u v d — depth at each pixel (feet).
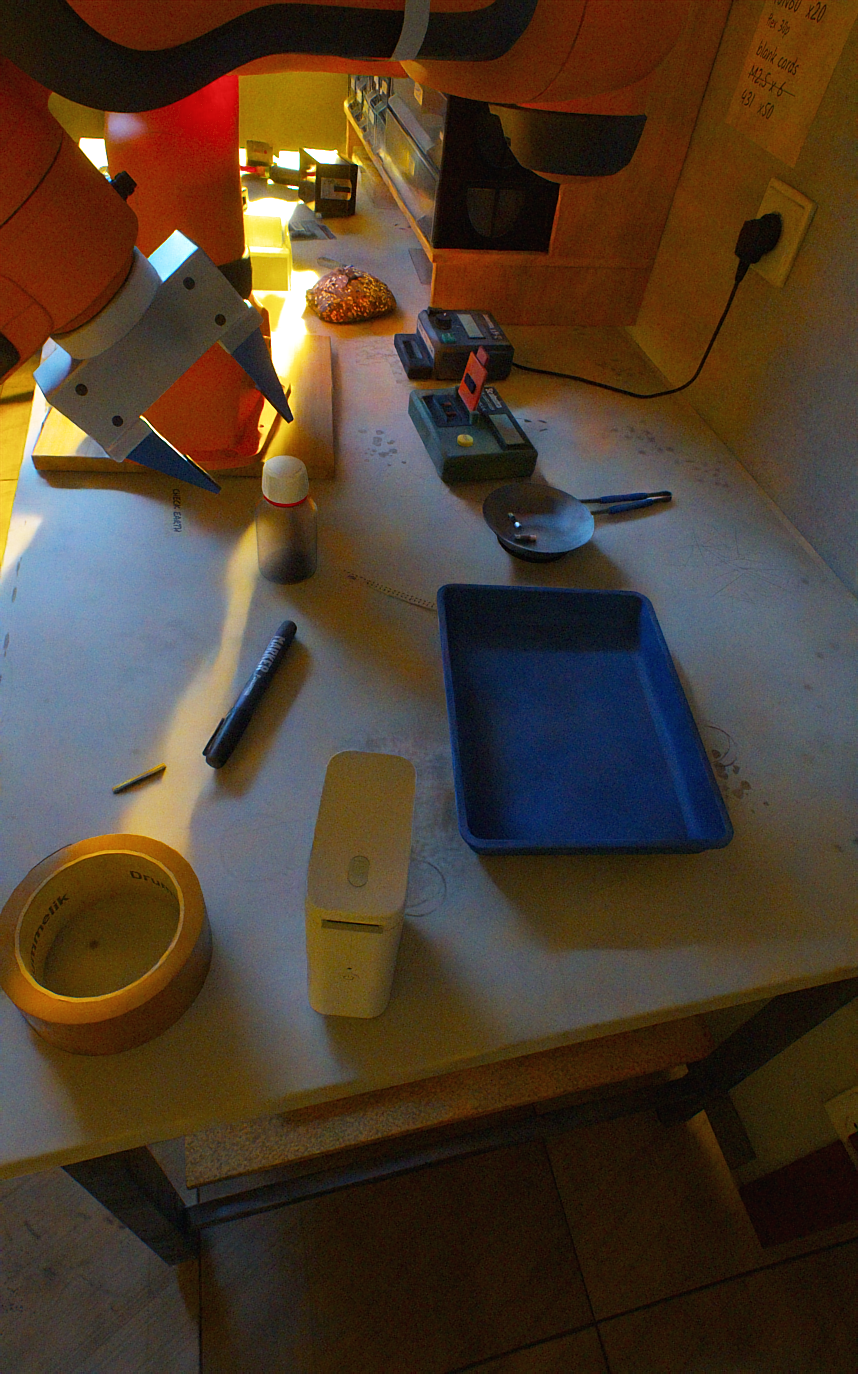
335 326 3.273
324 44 1.022
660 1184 3.431
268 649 1.922
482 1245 3.212
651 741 1.907
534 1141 3.487
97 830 1.598
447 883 1.606
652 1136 3.555
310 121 8.480
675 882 1.666
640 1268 3.222
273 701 1.879
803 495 2.681
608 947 1.550
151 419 2.332
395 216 4.262
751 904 1.651
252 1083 1.316
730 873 1.696
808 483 2.652
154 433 1.538
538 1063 3.129
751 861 1.723
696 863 1.704
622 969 1.523
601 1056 3.174
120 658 1.916
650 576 2.368
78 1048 1.289
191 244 1.358
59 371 1.380
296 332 3.196
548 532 2.394
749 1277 3.246
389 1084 1.392
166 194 2.115
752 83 2.726
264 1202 2.769
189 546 2.225
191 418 2.335
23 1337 2.892
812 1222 2.971
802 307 2.599
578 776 1.811
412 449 2.696
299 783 1.730
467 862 1.644
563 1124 3.043
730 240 2.918
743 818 1.799
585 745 1.876
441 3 1.096
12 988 1.228
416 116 3.558
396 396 2.932
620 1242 3.273
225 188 2.184
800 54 2.508
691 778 1.797
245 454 2.414
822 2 2.411
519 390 3.072
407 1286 3.097
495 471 2.573
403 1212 3.256
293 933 1.499
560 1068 3.125
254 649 1.985
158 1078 1.305
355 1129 2.900
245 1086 1.311
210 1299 3.009
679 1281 3.209
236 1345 2.932
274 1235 3.159
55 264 1.173
